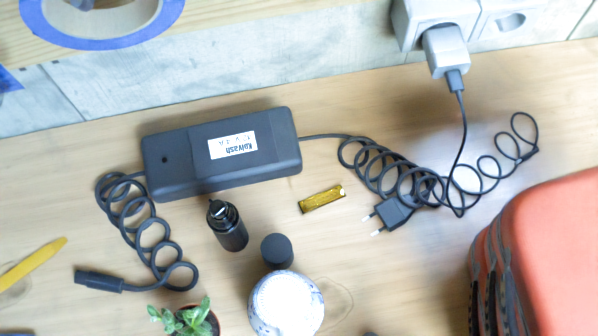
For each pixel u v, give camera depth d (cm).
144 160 69.5
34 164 74.0
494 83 76.3
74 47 45.1
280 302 55.2
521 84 76.3
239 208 72.2
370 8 63.8
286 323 55.1
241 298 69.3
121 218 70.6
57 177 73.5
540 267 45.8
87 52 57.8
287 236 71.2
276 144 69.6
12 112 69.6
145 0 44.8
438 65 59.1
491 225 58.2
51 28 42.3
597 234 46.0
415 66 77.0
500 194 72.3
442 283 69.5
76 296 69.5
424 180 71.5
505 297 47.0
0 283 69.5
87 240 71.3
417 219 71.6
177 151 69.5
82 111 73.3
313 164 73.6
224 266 70.3
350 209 72.0
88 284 68.2
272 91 76.2
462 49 59.6
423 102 75.6
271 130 70.0
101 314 68.9
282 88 76.3
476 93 75.9
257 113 70.8
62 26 42.8
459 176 73.0
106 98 71.5
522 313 48.1
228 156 69.2
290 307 55.1
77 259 70.7
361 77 76.6
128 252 70.9
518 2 58.6
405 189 72.6
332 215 71.9
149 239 71.3
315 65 73.9
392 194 72.5
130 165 73.8
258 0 55.5
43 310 69.0
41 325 68.5
